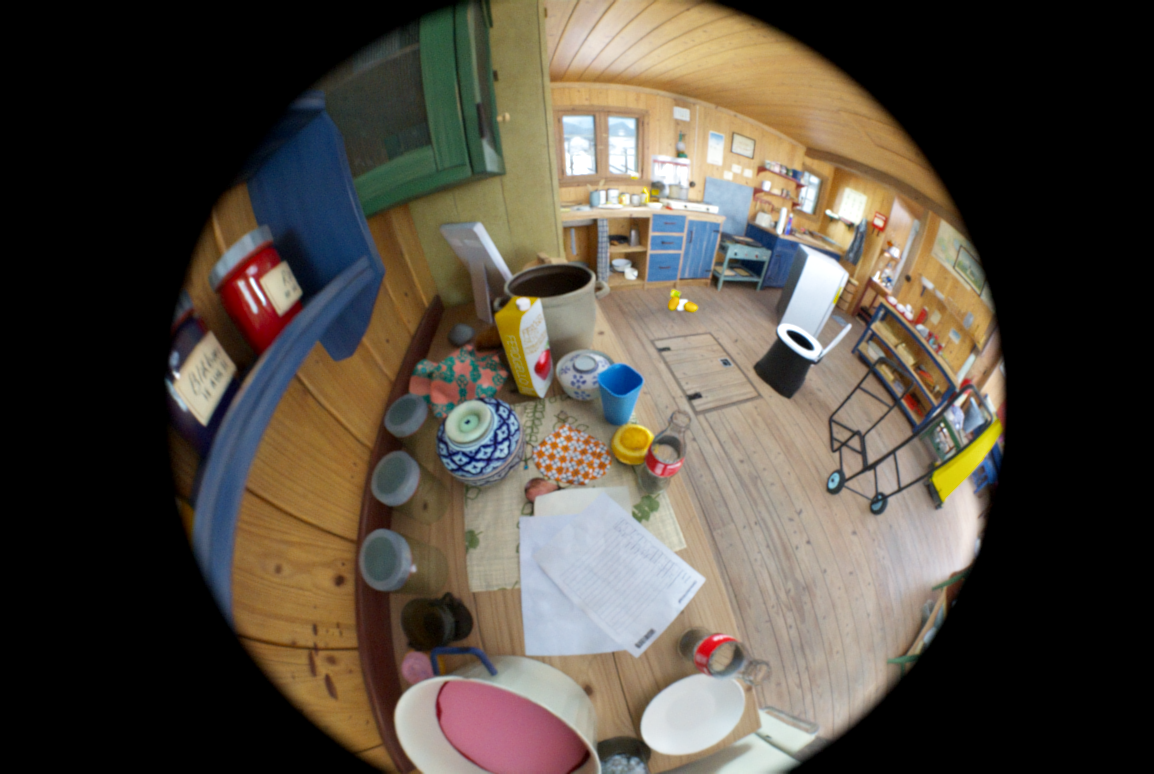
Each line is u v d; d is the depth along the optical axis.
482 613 0.267
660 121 1.483
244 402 0.064
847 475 1.119
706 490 1.206
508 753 0.099
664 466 0.298
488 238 0.482
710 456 1.328
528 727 0.132
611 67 0.807
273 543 0.115
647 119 1.456
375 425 0.390
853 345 2.024
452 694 0.152
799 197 2.100
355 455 0.318
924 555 0.515
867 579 0.667
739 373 1.732
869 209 1.418
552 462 0.413
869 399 1.499
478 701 0.151
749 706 0.140
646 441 0.397
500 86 0.316
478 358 0.587
